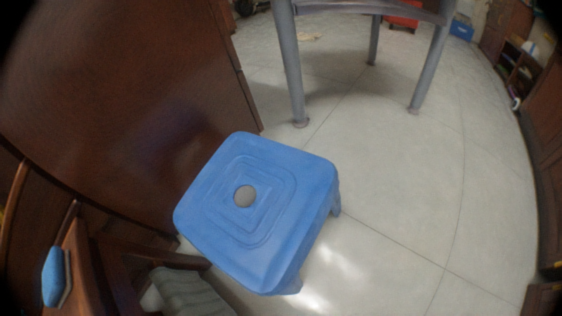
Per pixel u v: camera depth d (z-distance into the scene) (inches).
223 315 9.28
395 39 42.92
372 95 27.24
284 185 9.57
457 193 15.69
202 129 13.12
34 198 3.41
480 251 11.07
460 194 15.49
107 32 3.98
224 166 11.04
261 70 38.20
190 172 13.98
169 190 12.73
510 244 9.19
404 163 19.55
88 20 2.65
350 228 16.99
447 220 14.54
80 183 5.89
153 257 9.37
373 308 12.14
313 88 30.48
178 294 8.08
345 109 26.18
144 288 15.00
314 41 45.18
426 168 18.50
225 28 9.76
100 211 9.17
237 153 11.42
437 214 15.28
